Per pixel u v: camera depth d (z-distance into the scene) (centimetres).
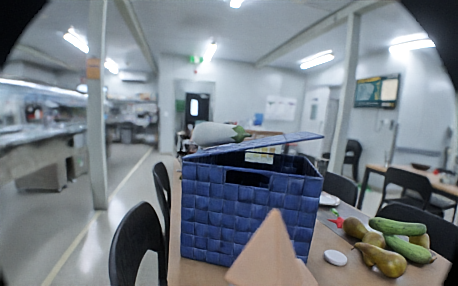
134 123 827.5
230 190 44.3
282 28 342.1
